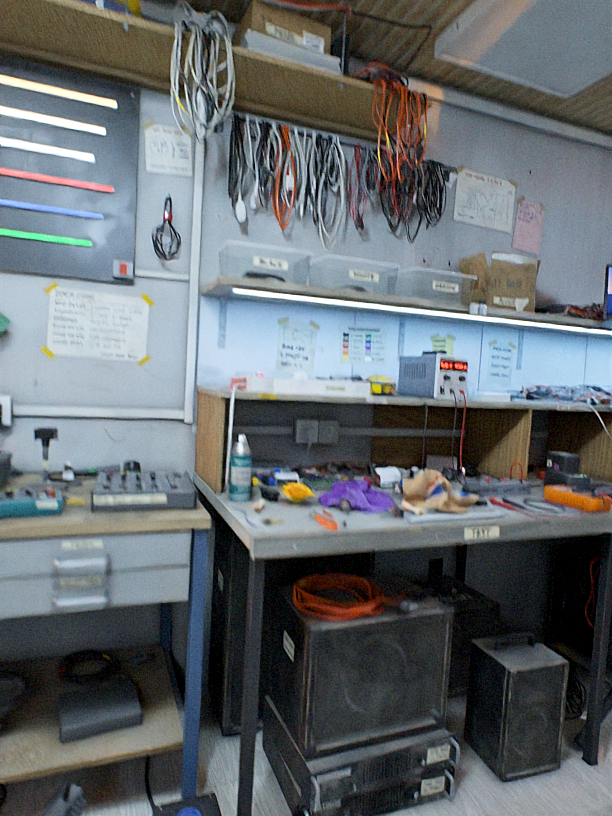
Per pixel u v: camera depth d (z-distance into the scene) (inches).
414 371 76.41
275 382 62.62
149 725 56.95
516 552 96.85
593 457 87.71
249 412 76.93
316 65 65.21
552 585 86.77
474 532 55.07
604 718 69.19
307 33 65.25
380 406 84.13
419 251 84.94
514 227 91.22
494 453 83.16
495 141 88.52
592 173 96.51
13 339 65.50
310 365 79.39
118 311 69.53
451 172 84.80
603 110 89.00
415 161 68.48
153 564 50.55
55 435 59.69
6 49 61.56
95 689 60.08
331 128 76.63
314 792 52.36
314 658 52.95
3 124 62.96
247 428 76.30
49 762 50.91
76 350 68.09
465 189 87.01
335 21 70.50
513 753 62.48
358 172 78.92
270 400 77.93
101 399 69.65
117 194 67.96
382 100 69.69
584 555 83.33
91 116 66.23
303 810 52.75
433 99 83.31
